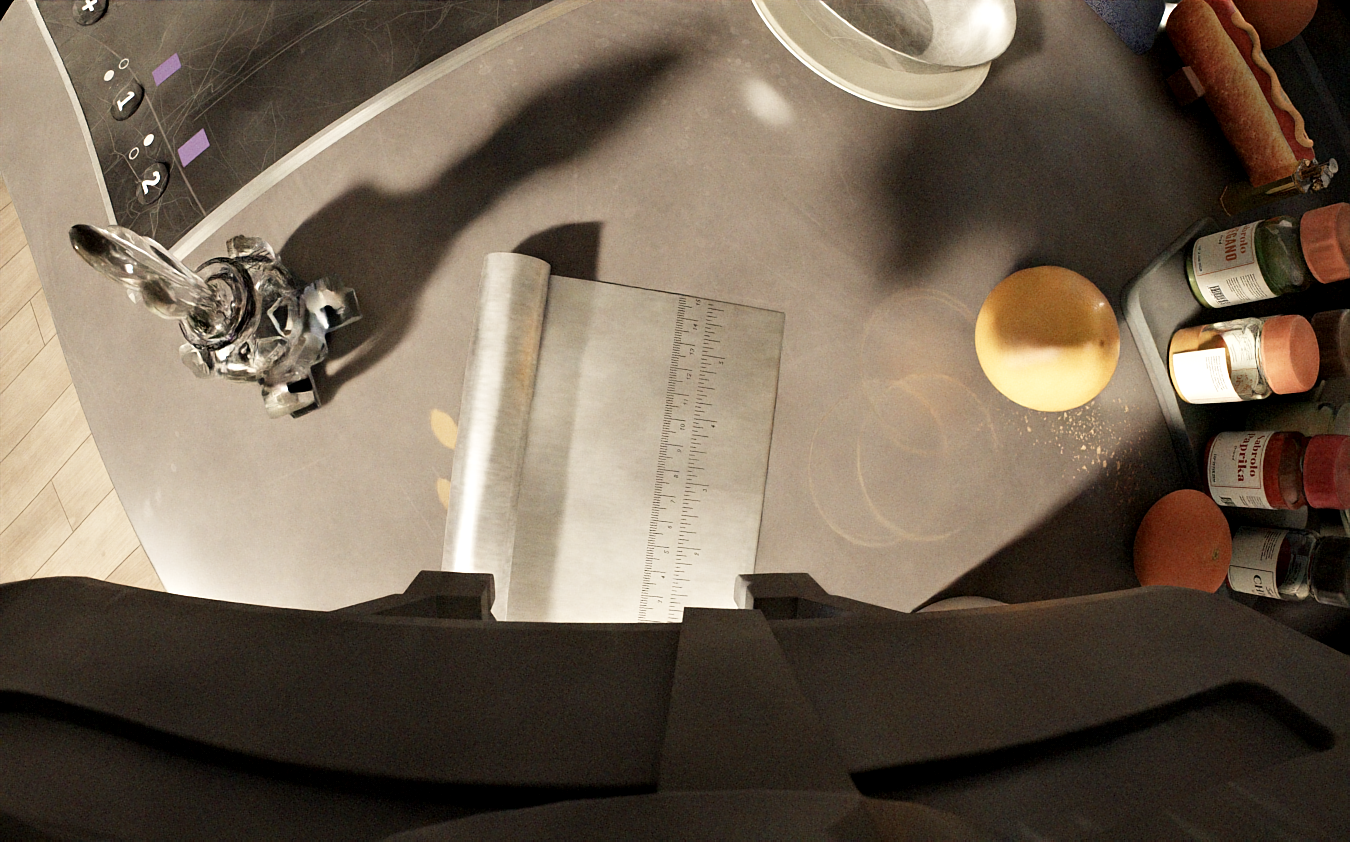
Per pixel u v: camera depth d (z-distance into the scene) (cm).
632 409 27.1
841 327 28.6
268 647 6.9
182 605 7.5
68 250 22.8
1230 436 30.0
